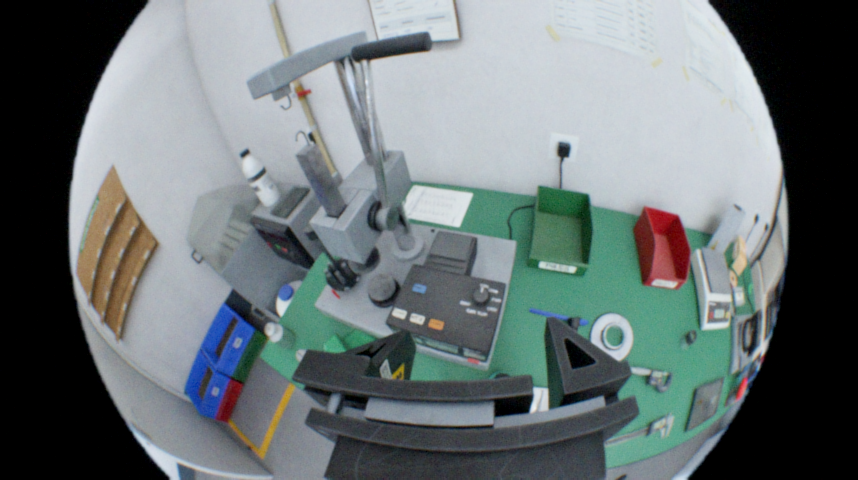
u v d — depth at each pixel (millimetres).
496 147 690
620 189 605
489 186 807
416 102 668
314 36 563
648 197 568
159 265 789
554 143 605
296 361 498
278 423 952
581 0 287
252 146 1103
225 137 1134
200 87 840
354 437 53
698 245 467
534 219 601
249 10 470
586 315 468
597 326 438
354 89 315
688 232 513
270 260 993
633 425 250
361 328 500
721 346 215
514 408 62
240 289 837
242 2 431
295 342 534
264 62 670
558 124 561
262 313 1516
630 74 364
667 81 306
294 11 489
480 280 429
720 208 392
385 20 469
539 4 346
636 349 372
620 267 521
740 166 232
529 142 637
